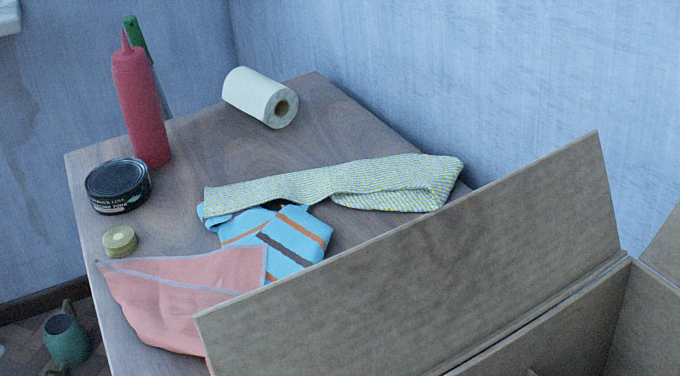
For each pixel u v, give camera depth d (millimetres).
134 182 725
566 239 325
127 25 1188
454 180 678
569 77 529
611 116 492
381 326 280
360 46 907
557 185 326
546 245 320
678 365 303
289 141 828
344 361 271
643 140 464
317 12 1023
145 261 626
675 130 431
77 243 1512
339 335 272
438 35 709
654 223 468
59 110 1402
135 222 694
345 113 881
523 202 317
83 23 1377
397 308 284
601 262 334
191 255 629
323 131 841
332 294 273
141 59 758
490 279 304
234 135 860
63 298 1519
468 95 683
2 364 1329
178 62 1515
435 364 288
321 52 1052
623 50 464
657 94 441
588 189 335
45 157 1414
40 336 1420
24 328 1448
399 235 288
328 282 273
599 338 349
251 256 603
